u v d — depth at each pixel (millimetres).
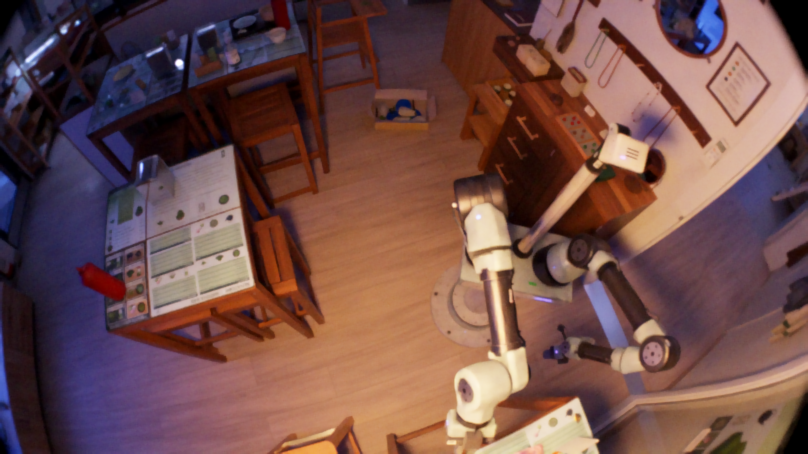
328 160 2516
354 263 2192
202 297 1010
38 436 1272
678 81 1066
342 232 2278
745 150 833
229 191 1175
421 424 1800
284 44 1547
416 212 2359
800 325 879
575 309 2106
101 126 1324
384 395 1864
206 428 1706
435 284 2105
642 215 1541
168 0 1656
